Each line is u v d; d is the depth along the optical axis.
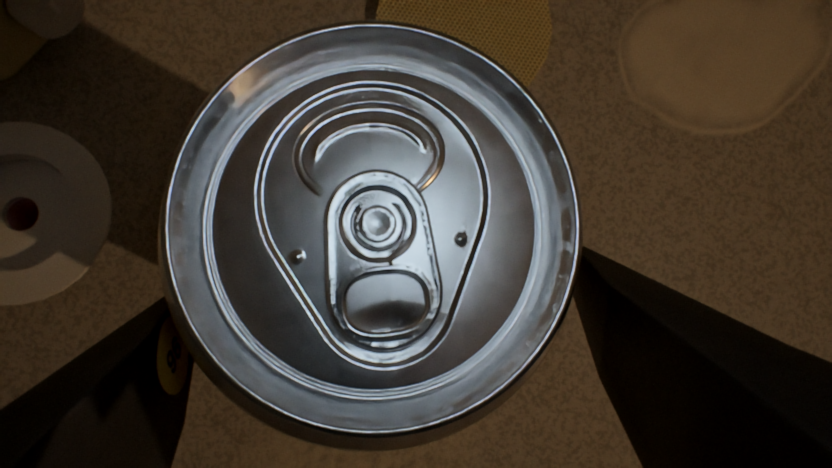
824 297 0.259
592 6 0.266
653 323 0.077
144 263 0.235
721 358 0.067
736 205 0.261
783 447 0.057
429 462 0.236
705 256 0.257
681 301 0.080
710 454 0.070
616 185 0.257
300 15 0.253
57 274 0.150
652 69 0.264
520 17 0.258
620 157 0.258
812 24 0.274
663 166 0.260
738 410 0.063
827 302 0.259
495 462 0.238
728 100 0.266
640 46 0.265
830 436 0.054
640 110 0.262
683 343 0.071
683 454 0.075
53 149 0.154
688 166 0.261
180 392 0.094
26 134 0.154
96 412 0.073
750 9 0.273
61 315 0.230
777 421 0.058
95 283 0.233
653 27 0.267
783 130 0.267
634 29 0.266
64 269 0.151
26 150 0.153
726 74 0.267
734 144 0.264
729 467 0.066
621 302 0.084
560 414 0.243
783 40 0.272
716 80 0.266
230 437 0.230
